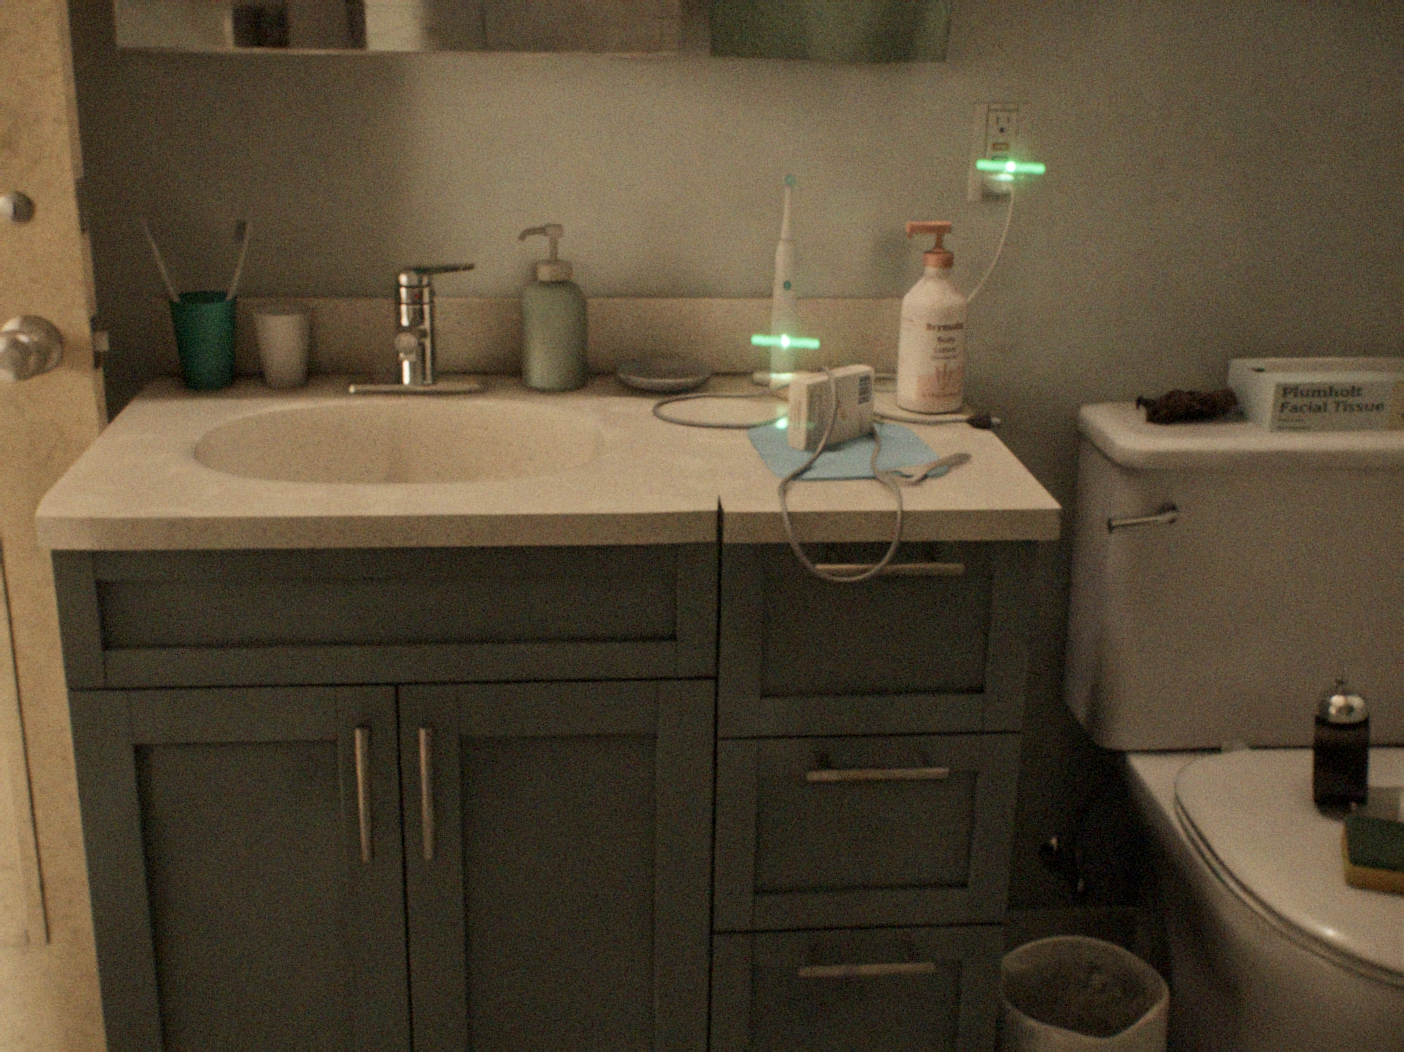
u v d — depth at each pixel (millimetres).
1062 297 2045
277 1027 1697
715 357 2011
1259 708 2022
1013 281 2033
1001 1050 1832
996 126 1964
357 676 1574
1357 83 1992
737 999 1725
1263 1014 1770
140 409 1815
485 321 1973
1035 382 2076
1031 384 2077
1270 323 2078
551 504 1532
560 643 1582
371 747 1599
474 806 1637
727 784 1644
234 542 1491
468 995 1704
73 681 1551
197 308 1855
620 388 1942
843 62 1932
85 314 1733
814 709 1627
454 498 1543
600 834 1659
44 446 1775
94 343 1755
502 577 1564
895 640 1620
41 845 1924
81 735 1569
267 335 1886
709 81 1926
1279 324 2080
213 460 1755
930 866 1703
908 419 1821
